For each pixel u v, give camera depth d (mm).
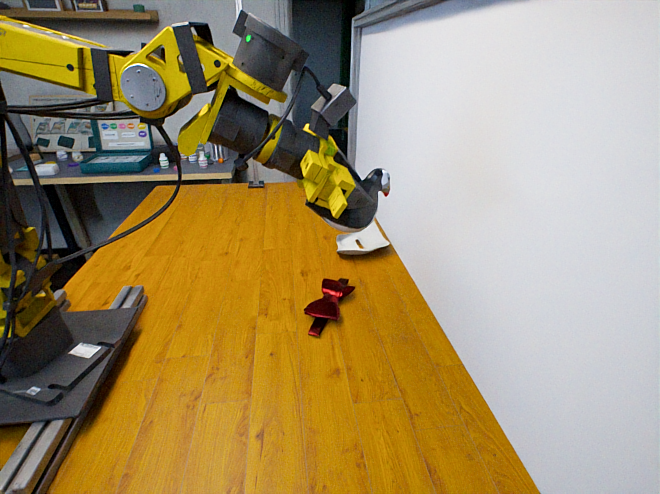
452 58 578
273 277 825
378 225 1085
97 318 621
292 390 548
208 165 1763
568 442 373
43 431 448
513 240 447
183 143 373
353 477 435
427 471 443
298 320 692
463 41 541
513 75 430
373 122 1100
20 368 485
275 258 902
